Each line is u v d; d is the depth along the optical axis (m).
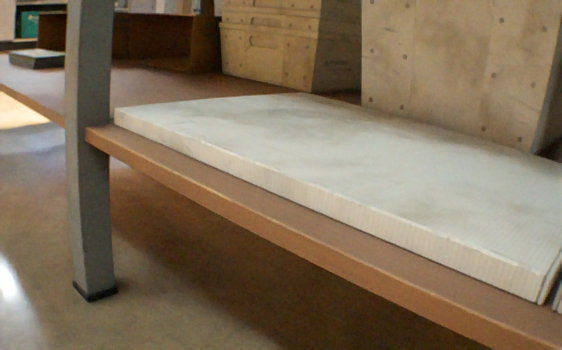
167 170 0.416
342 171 0.389
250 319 0.612
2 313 0.533
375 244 0.311
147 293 0.640
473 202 0.348
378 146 0.484
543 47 0.529
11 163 1.071
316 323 0.617
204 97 0.768
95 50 0.507
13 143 1.229
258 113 0.580
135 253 0.743
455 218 0.313
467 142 0.558
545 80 0.540
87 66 0.506
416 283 0.265
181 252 0.766
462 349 0.574
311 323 0.616
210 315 0.611
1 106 1.677
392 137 0.532
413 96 0.686
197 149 0.440
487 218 0.318
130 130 0.522
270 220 0.336
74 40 0.497
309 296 0.680
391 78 0.703
